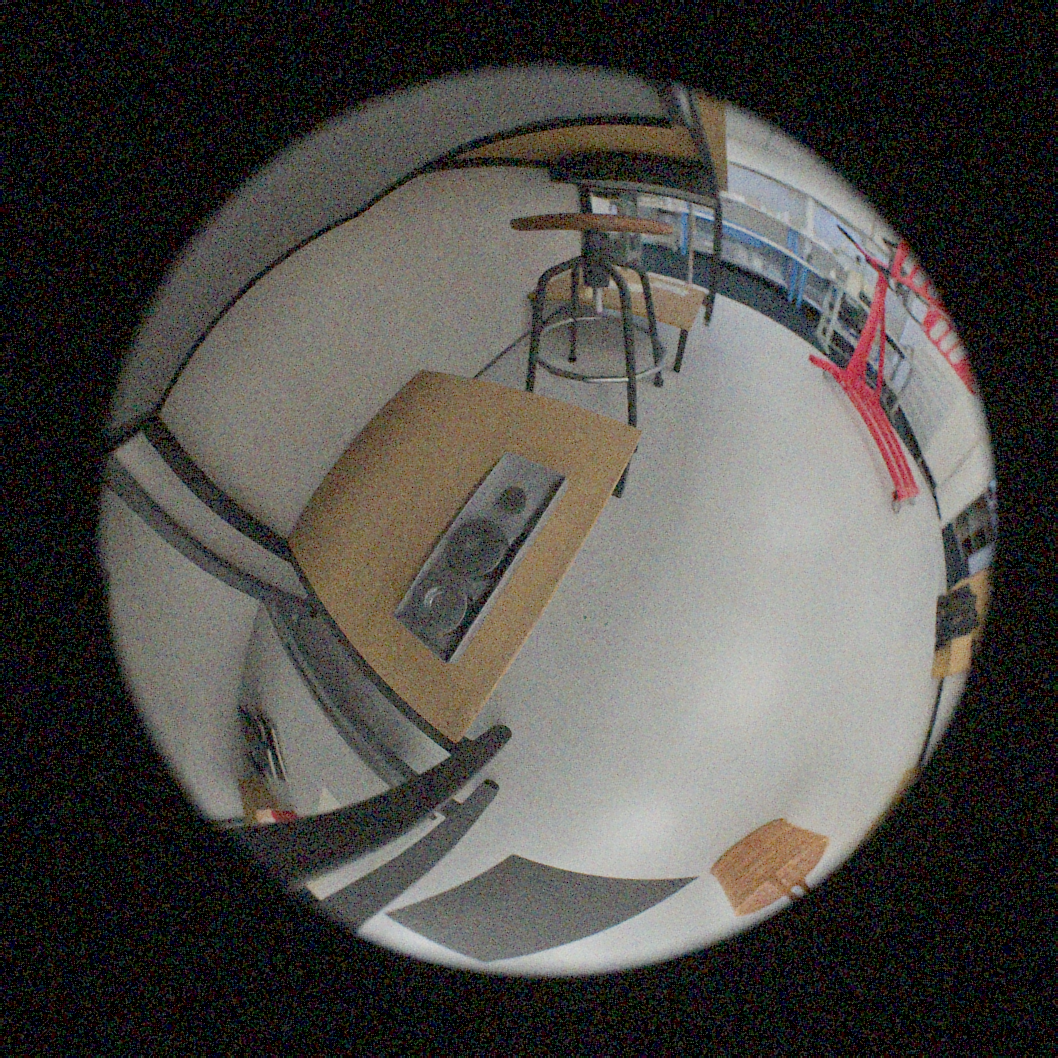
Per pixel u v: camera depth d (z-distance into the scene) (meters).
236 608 0.339
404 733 0.448
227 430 0.239
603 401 0.781
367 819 0.068
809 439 0.652
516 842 0.296
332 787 0.211
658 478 0.650
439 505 0.448
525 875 0.213
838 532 0.500
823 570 0.472
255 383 0.267
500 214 0.492
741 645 0.456
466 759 0.261
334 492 0.504
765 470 0.623
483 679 0.326
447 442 0.508
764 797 0.222
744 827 0.176
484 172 0.285
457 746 0.296
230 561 0.319
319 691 0.333
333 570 0.420
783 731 0.321
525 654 0.517
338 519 0.469
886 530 0.428
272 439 0.374
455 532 0.384
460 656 0.334
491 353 0.897
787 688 0.376
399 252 0.377
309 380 0.402
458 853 0.260
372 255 0.325
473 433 0.508
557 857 0.260
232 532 0.319
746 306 1.180
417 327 0.588
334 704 0.323
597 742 0.420
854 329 0.658
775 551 0.527
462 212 0.399
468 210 0.405
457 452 0.493
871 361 0.562
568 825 0.321
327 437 0.521
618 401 0.776
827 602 0.433
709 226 1.546
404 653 0.348
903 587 0.286
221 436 0.227
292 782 0.175
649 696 0.449
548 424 0.495
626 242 0.904
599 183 0.395
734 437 0.681
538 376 0.866
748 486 0.610
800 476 0.599
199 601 0.196
